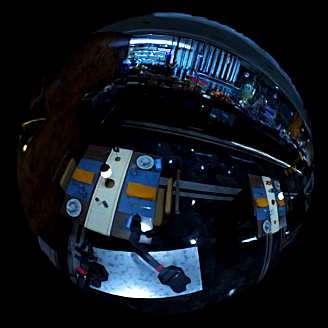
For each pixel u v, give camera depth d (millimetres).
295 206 1600
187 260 801
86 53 916
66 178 1049
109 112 1837
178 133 2960
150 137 2720
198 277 693
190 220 1772
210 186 2200
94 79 1580
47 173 1042
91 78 1476
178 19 534
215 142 3015
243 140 3100
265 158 3142
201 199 2017
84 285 271
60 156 1319
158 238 1543
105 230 851
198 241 1574
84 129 1704
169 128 3025
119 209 991
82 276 329
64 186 1020
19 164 407
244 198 1300
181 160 2461
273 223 1046
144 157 1324
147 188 1153
